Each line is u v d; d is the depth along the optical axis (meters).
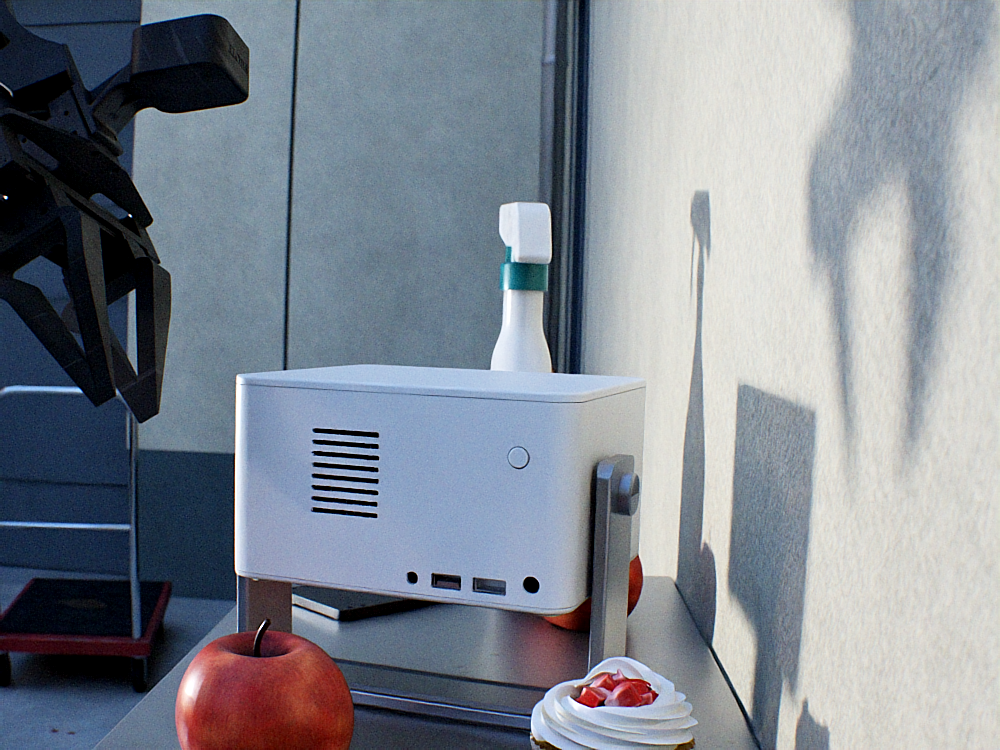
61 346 0.480
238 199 4.265
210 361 4.302
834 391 0.441
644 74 1.276
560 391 0.514
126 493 4.624
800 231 0.506
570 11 4.179
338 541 0.543
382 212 4.247
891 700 0.348
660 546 1.003
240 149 4.255
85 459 4.614
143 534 4.349
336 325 4.276
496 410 0.515
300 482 0.549
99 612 3.440
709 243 0.777
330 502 0.545
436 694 0.573
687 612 0.781
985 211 0.287
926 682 0.317
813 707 0.446
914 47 0.344
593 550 0.544
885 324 0.376
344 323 4.274
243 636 0.483
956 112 0.308
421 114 4.221
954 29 0.307
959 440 0.304
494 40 4.196
